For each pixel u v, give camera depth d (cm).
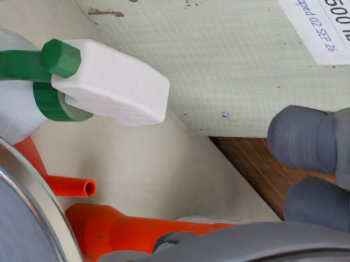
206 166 93.7
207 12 72.2
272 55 74.2
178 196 90.0
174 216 89.6
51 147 76.1
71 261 52.5
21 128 53.3
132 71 47.5
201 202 93.1
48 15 75.7
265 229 11.7
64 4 77.1
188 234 22.2
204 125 89.0
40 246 52.2
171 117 89.0
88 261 76.4
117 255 20.5
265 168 97.2
